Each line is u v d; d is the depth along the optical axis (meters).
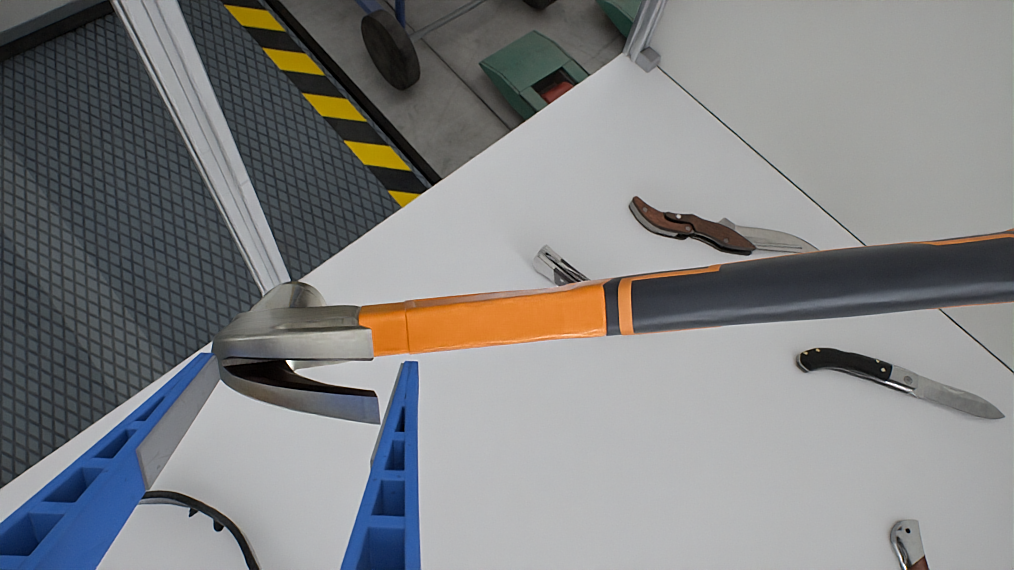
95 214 1.476
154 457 0.173
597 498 0.605
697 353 0.671
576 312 0.245
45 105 1.570
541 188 0.728
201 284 1.438
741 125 0.771
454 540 0.579
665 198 0.739
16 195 1.475
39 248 1.433
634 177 0.746
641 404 0.644
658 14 0.755
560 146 0.752
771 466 0.633
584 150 0.754
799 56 0.664
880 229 0.715
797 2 0.633
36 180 1.494
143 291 1.419
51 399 1.316
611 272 0.697
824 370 0.678
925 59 0.578
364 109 1.676
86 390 1.329
